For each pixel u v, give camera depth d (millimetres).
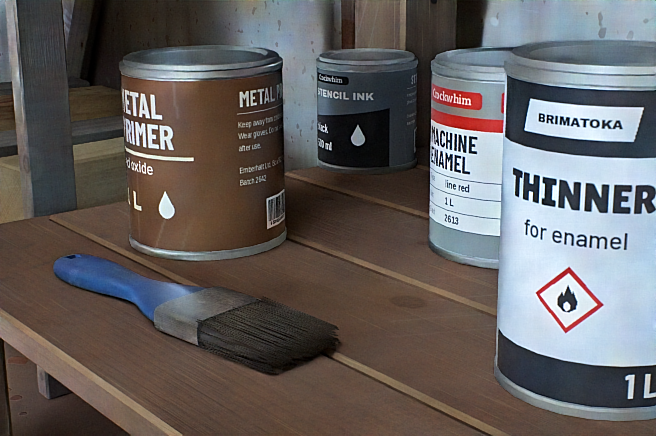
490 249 702
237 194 721
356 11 1081
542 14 1055
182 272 704
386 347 579
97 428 975
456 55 740
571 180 471
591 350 486
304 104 1387
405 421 494
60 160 990
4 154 1234
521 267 500
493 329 602
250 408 508
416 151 1054
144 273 702
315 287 673
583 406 495
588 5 1010
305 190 910
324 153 980
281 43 1404
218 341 564
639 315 479
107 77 1810
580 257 477
